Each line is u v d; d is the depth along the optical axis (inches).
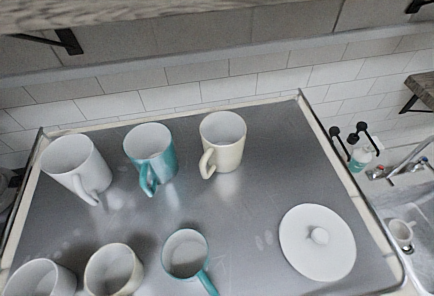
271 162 18.70
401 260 13.08
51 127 23.98
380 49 24.37
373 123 35.49
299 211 15.99
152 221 16.05
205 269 13.29
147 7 8.72
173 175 17.65
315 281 13.75
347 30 22.21
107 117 24.39
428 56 26.55
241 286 13.67
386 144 41.89
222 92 24.77
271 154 19.16
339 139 28.50
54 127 24.06
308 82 26.08
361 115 33.19
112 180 18.00
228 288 13.62
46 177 18.27
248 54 21.43
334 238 14.90
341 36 21.86
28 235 15.65
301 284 13.68
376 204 41.44
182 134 20.60
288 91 26.58
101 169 16.30
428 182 38.89
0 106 20.97
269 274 14.01
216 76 23.00
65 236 15.56
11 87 19.77
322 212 15.92
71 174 14.38
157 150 18.99
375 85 28.69
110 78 20.92
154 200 16.96
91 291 11.81
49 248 15.13
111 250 13.58
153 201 16.92
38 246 15.22
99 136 20.64
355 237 15.18
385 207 44.46
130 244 15.18
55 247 15.16
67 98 21.67
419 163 38.98
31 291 13.31
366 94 29.72
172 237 13.49
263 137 20.23
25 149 25.69
